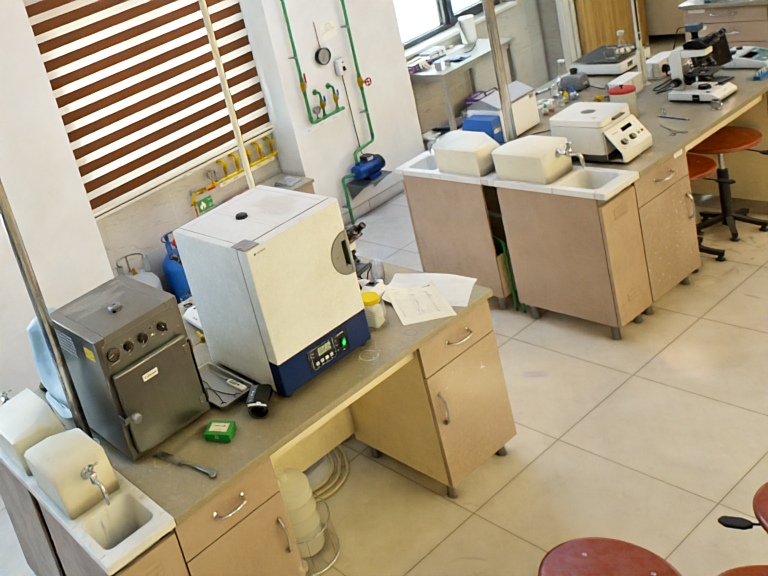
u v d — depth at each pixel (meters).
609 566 2.516
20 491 3.397
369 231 6.284
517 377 4.273
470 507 3.592
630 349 4.238
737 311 4.286
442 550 3.431
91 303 3.329
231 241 3.168
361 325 3.375
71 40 5.393
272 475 3.060
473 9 7.550
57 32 5.338
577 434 3.808
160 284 5.646
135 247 5.871
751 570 2.393
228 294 3.262
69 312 3.313
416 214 5.071
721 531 3.178
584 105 4.519
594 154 4.348
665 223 4.352
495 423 3.683
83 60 5.450
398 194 6.757
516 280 4.657
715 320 4.268
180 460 3.075
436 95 7.276
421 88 7.176
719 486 3.360
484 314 3.584
